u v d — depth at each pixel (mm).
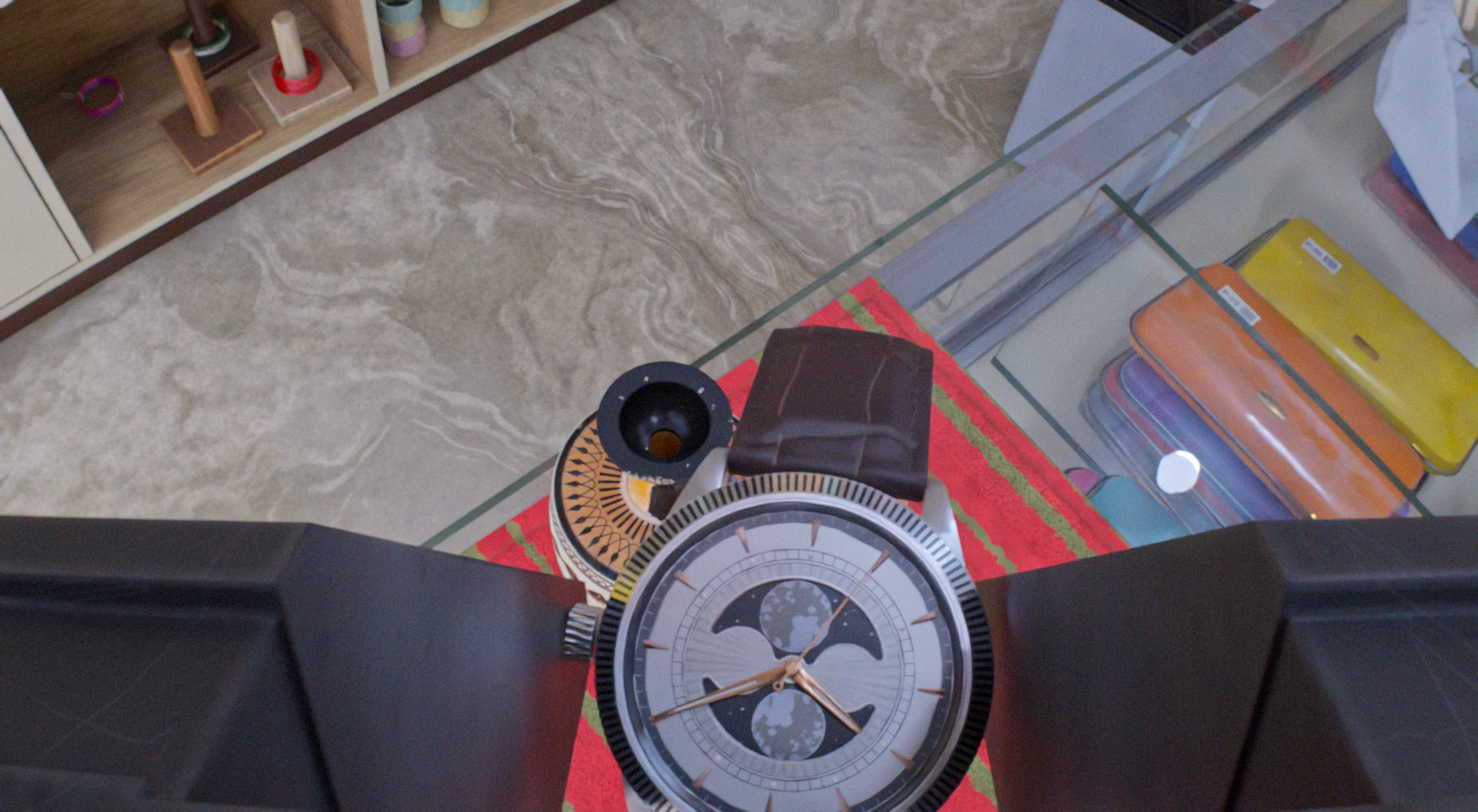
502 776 100
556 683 126
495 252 1676
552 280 1668
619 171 1761
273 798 54
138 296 1579
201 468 1486
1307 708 52
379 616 70
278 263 1628
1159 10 1485
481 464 1537
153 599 56
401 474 1517
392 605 72
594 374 1612
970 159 1852
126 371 1530
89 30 1585
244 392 1539
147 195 1536
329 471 1507
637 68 1851
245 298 1598
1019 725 116
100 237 1500
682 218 1738
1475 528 57
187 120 1576
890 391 142
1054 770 101
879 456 136
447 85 1787
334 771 62
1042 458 544
